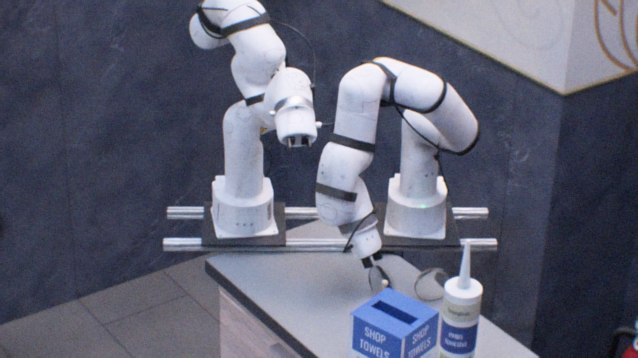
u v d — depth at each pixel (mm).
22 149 3731
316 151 3925
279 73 2545
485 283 3420
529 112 3096
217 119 4117
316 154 3929
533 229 3201
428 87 2468
